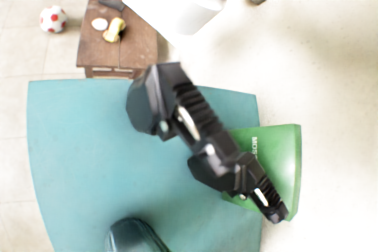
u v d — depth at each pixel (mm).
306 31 220
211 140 77
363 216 146
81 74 814
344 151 192
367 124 154
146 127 128
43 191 112
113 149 161
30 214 559
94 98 152
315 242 220
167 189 194
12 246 433
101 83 157
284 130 162
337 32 169
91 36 479
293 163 150
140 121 135
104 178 152
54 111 126
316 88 230
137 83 114
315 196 238
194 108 82
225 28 408
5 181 495
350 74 169
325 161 224
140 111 124
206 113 83
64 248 112
